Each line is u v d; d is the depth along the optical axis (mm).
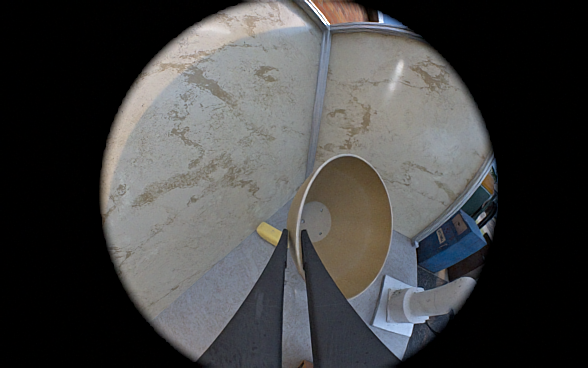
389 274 299
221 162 210
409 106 206
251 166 291
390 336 121
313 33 155
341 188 194
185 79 72
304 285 292
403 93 195
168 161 114
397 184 370
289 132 354
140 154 67
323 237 213
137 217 79
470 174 131
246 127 220
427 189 287
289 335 168
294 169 500
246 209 347
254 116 221
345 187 190
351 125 373
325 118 417
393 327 138
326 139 472
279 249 68
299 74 240
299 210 77
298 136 407
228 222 297
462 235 422
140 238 84
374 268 122
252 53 118
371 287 273
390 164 355
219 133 175
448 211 230
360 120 341
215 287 239
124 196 54
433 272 751
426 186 286
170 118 88
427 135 212
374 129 328
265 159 324
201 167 174
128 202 62
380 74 200
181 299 163
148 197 96
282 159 395
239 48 95
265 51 131
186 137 125
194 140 140
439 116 152
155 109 61
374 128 326
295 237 73
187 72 67
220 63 95
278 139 328
